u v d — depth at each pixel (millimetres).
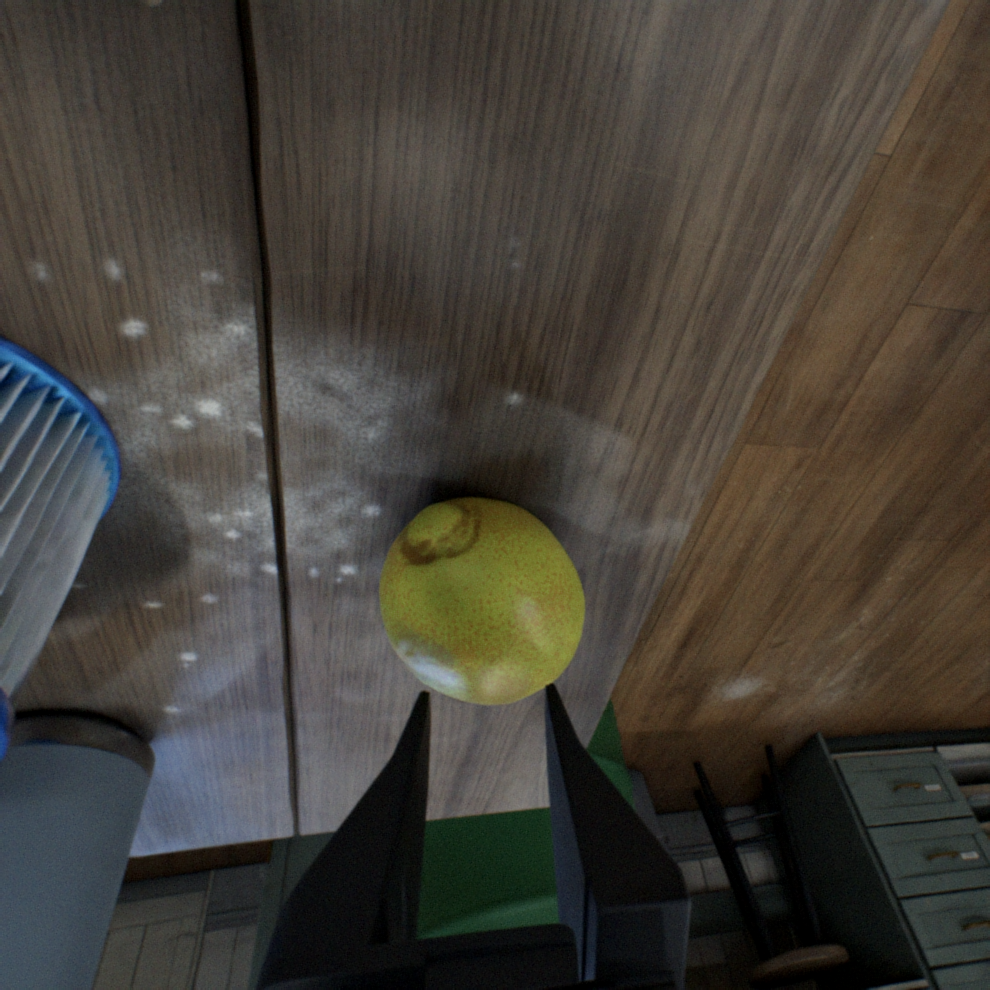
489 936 143
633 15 183
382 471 272
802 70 200
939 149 1102
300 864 1884
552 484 294
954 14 974
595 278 232
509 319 236
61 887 290
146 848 443
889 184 1125
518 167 203
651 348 256
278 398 241
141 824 422
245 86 181
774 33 193
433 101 188
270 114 183
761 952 2287
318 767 419
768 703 2338
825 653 2172
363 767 429
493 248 218
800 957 2091
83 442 228
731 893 2645
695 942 2557
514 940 143
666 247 229
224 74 176
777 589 1875
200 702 351
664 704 2204
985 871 2329
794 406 1421
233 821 443
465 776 465
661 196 217
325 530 287
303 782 427
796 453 1519
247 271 209
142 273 204
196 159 187
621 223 221
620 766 1702
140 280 205
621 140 204
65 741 319
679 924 153
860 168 224
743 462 1506
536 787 498
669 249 230
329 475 268
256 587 303
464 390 253
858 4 192
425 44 179
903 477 1646
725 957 2548
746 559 1754
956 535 1856
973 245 1237
